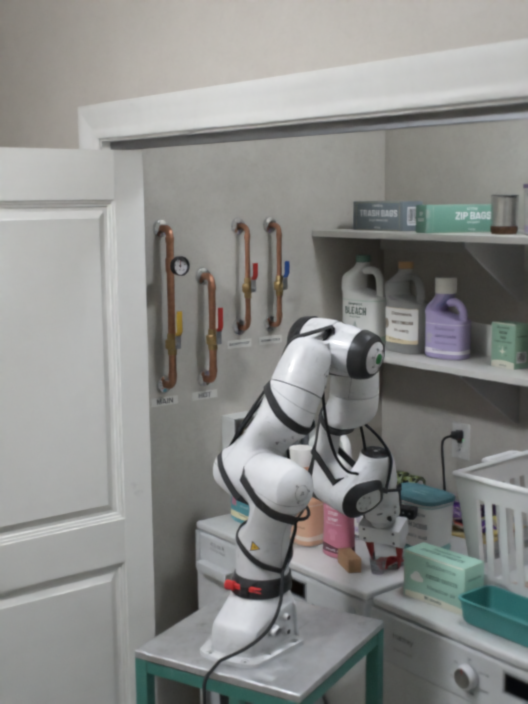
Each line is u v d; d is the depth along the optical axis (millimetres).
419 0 1754
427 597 2275
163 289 2849
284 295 3127
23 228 2438
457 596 2209
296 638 2056
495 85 1638
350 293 3160
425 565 2269
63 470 2583
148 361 2847
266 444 2051
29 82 2933
